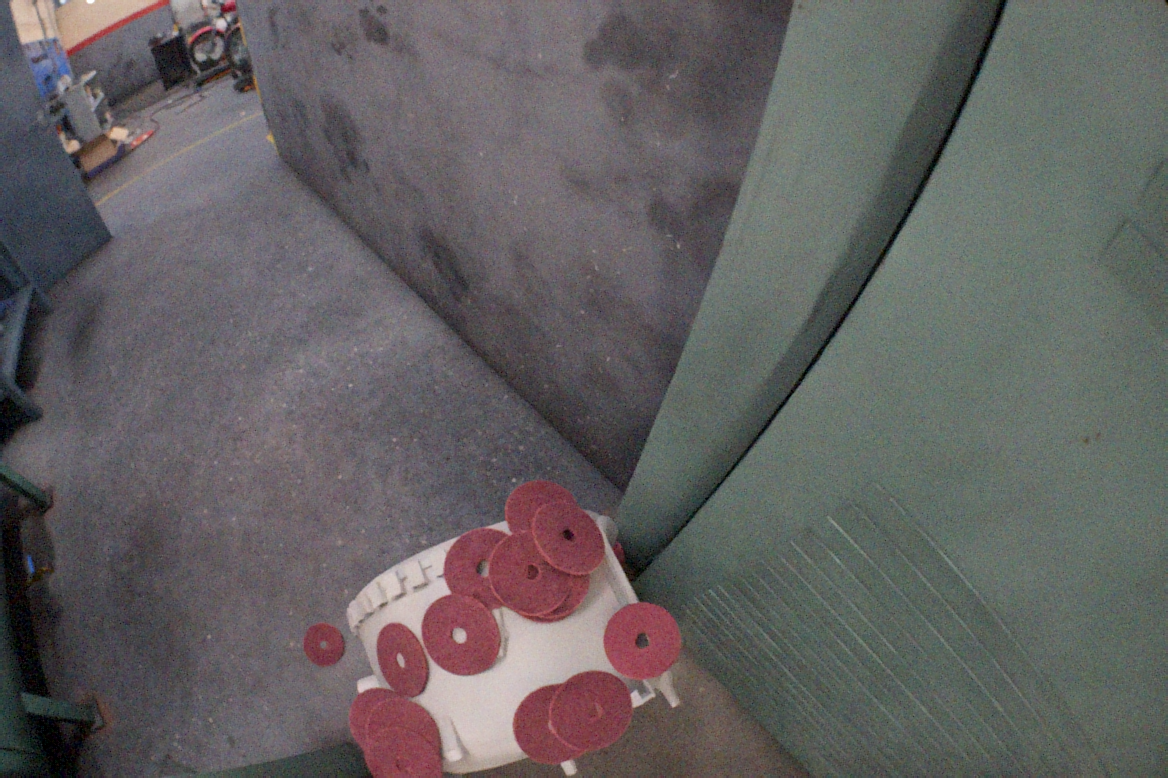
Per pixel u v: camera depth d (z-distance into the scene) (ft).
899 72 0.622
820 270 1.077
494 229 3.135
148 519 3.507
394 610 1.947
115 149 9.200
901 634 1.227
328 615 3.263
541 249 2.844
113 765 1.962
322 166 5.695
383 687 1.958
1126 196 0.305
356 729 1.710
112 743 2.097
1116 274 0.379
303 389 4.542
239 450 4.071
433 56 2.403
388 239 5.095
